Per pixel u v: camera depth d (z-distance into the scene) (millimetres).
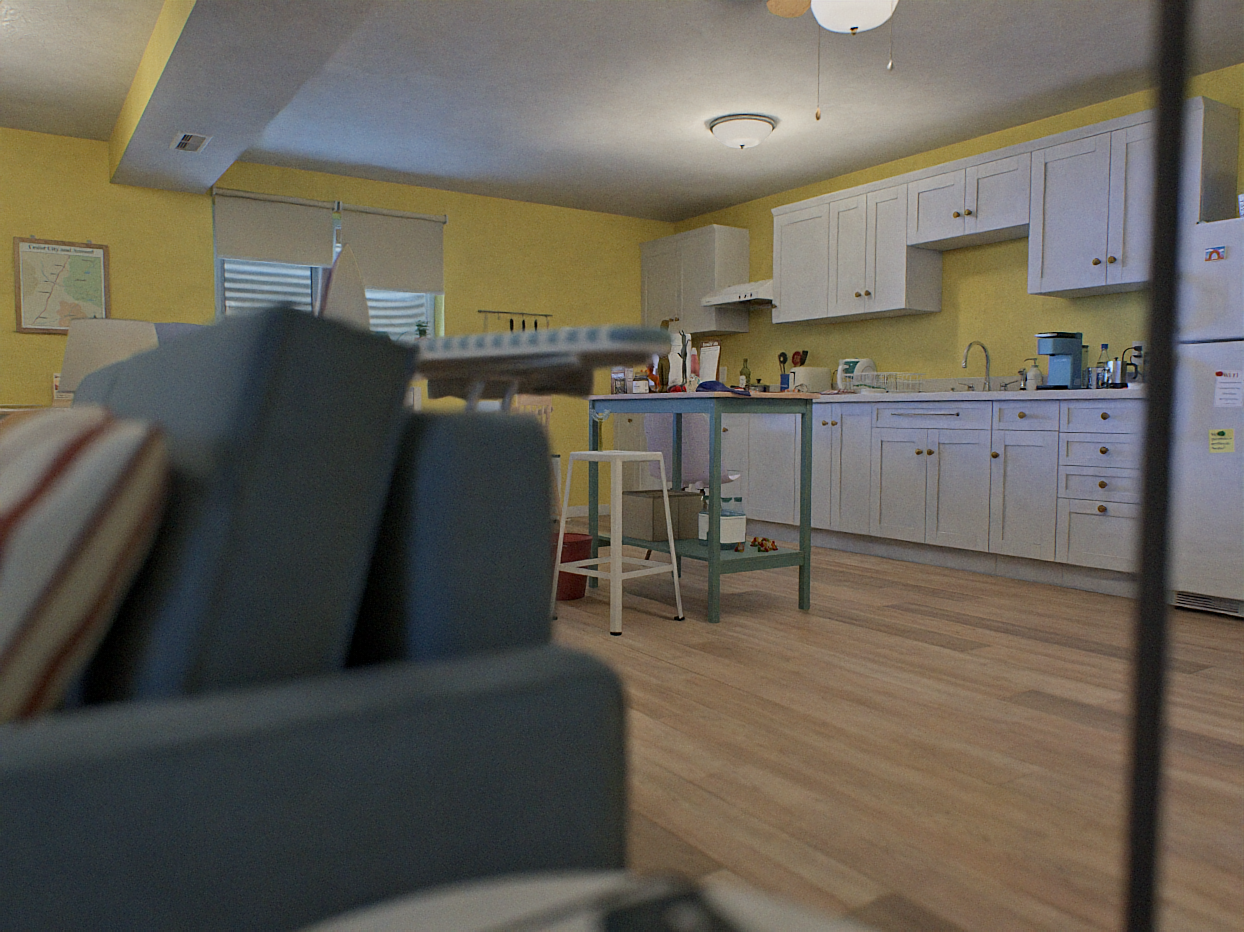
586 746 705
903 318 5729
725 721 2436
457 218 6606
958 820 1846
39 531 604
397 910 560
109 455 618
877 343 5904
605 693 721
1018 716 2486
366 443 724
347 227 6159
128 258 5494
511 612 783
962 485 4740
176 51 3447
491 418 783
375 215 6259
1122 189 4274
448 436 751
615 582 3385
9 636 600
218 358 700
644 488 7096
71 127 5130
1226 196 4124
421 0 3538
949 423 4784
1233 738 2320
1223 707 2567
